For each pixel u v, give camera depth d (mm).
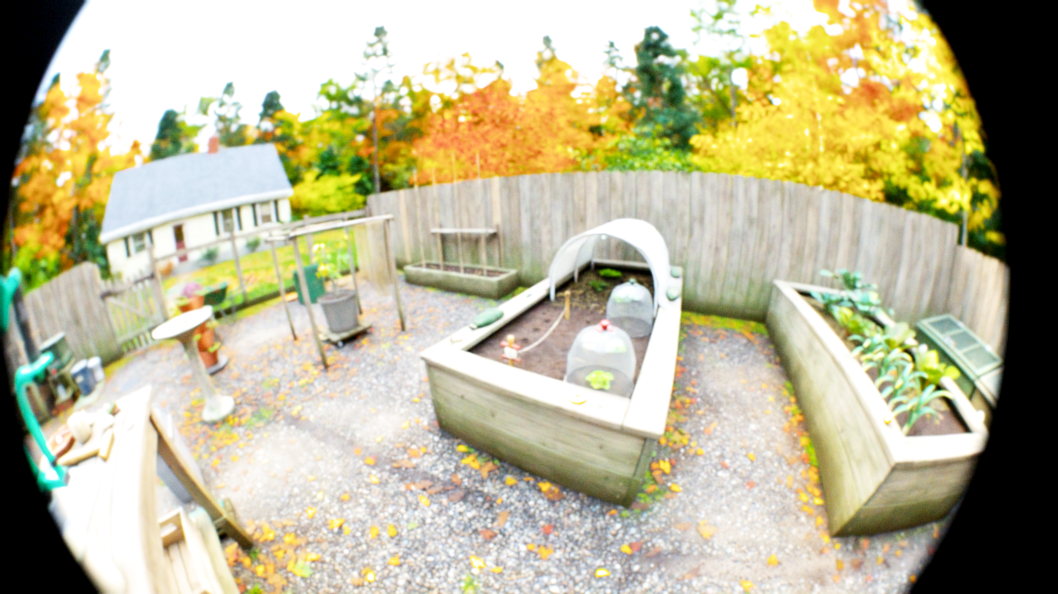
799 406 1191
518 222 3701
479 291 3649
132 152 14099
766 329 2182
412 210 4765
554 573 729
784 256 2048
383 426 1532
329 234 16743
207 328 1969
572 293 2398
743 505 780
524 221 3649
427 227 4667
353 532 858
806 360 1246
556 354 1495
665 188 2606
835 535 368
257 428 1353
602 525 903
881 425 390
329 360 2237
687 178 2448
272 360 2201
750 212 2165
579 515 970
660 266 2103
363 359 2280
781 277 2111
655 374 1090
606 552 781
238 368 1998
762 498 769
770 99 12817
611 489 972
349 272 5329
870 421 470
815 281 1875
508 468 1255
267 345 2483
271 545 674
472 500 1075
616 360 1388
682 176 2471
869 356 680
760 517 687
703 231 2504
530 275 3829
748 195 2131
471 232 4178
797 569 370
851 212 1450
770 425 1153
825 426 818
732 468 990
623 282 2601
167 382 1552
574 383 1241
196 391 1547
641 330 1670
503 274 3793
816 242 1799
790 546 482
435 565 768
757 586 413
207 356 1833
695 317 2656
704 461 1093
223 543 566
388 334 2728
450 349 1419
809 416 1021
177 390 1492
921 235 811
